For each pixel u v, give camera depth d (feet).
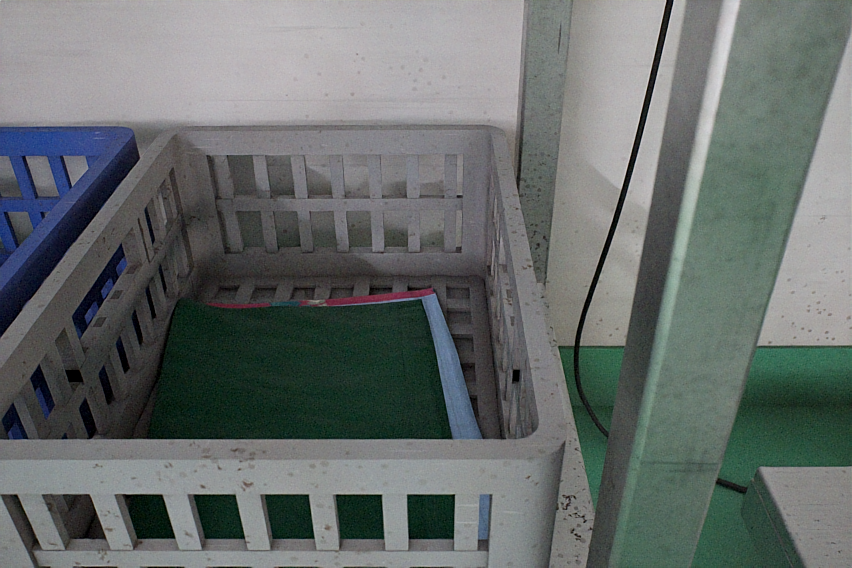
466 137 2.078
